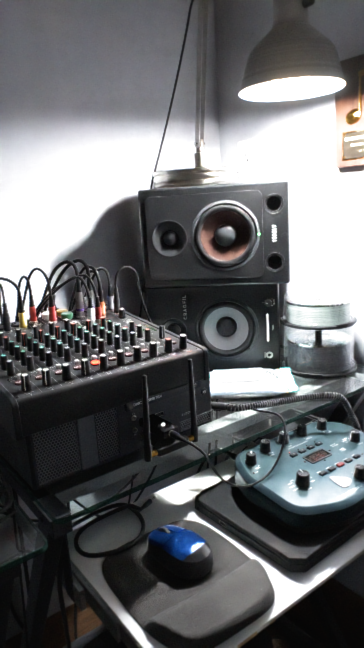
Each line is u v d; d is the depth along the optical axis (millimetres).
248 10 1094
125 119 1082
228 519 721
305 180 1058
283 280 927
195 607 571
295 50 734
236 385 869
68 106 1004
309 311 922
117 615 590
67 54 987
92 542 722
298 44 734
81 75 1010
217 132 1234
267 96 886
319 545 653
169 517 768
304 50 733
